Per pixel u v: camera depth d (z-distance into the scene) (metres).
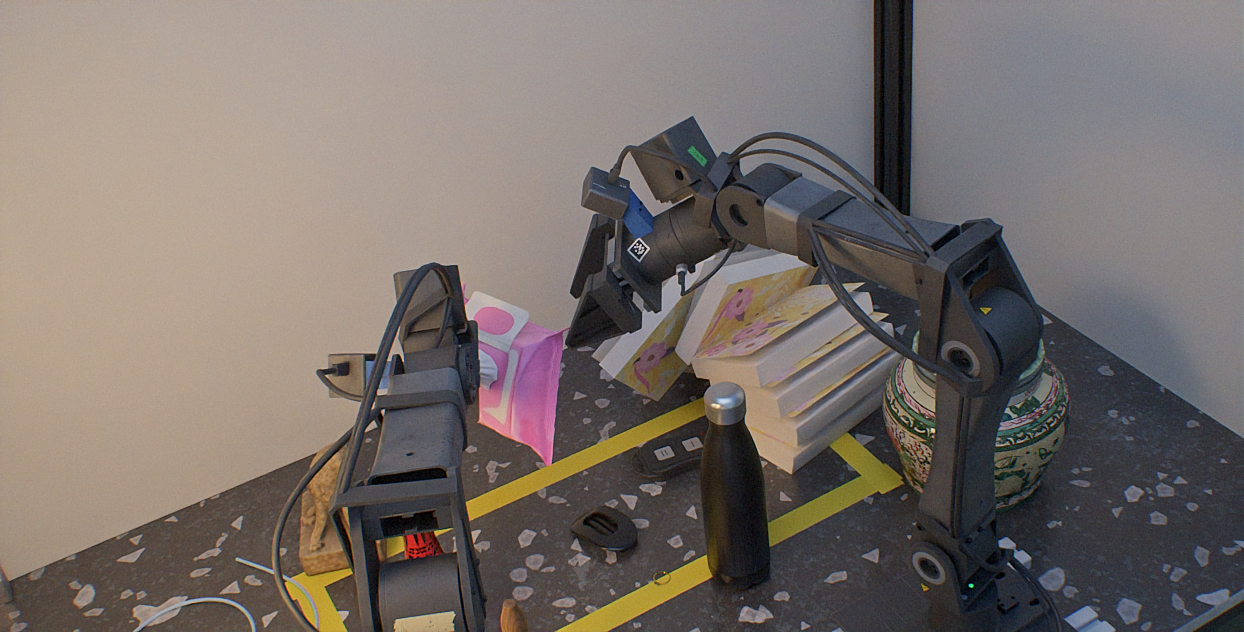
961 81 1.822
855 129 1.964
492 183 1.694
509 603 1.292
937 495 1.226
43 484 1.579
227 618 1.529
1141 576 1.441
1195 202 1.527
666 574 1.515
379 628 0.934
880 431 1.674
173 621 1.534
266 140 1.516
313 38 1.487
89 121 1.408
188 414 1.632
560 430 1.740
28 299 1.465
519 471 1.683
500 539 1.588
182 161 1.478
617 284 1.305
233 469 1.702
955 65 1.820
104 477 1.615
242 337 1.619
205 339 1.596
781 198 1.198
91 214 1.455
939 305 1.078
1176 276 1.596
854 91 1.928
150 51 1.405
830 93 1.907
